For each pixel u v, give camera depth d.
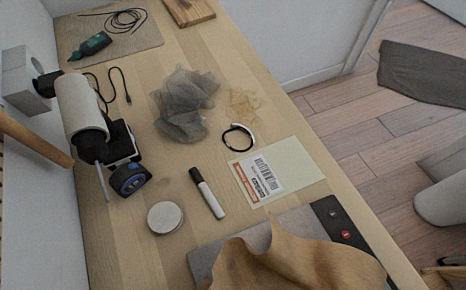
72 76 0.438
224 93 0.657
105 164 0.523
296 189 0.520
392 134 1.580
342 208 0.473
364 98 1.728
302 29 1.332
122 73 0.706
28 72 0.462
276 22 1.228
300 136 0.583
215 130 0.602
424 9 2.167
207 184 0.535
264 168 0.545
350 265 0.385
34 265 0.352
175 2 0.837
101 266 0.466
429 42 1.967
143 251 0.475
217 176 0.543
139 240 0.486
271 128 0.597
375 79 1.807
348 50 1.641
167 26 0.805
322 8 1.261
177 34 0.783
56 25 0.834
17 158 0.407
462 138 1.190
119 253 0.476
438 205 1.182
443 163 1.344
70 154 0.587
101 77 0.706
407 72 1.790
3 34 0.518
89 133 0.389
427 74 1.775
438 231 1.290
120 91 0.677
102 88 0.685
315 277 0.409
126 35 0.787
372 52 1.942
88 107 0.407
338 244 0.415
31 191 0.408
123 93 0.673
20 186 0.388
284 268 0.371
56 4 0.829
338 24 1.400
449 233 1.283
